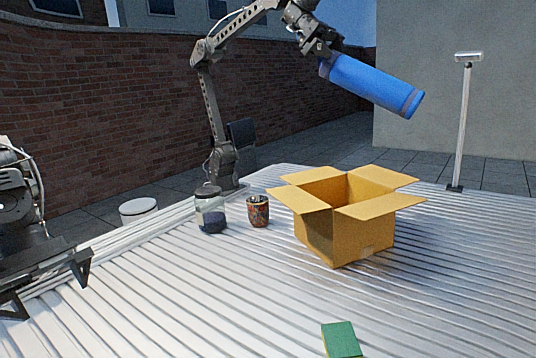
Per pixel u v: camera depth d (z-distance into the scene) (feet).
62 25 9.558
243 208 3.763
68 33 9.808
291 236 3.068
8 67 8.813
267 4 2.559
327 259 2.530
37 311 2.197
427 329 1.833
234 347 1.824
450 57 13.224
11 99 8.921
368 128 22.090
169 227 3.334
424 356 1.652
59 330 2.003
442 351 1.670
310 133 21.808
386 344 1.761
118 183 12.132
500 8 11.725
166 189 12.344
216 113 3.814
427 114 14.599
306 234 2.787
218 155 3.796
